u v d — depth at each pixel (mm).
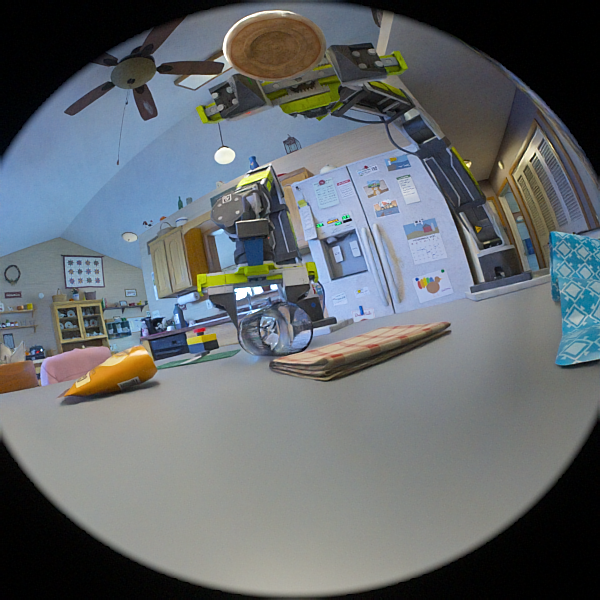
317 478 74
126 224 4943
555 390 71
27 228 3301
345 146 2523
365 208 1719
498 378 108
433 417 96
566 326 123
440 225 1526
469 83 1468
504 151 2597
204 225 3326
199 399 218
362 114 3086
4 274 3441
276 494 68
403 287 1652
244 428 134
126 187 3963
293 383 219
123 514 54
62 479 70
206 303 3354
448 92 1653
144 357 318
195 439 125
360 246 1846
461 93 1641
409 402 120
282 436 116
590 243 151
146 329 2961
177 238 3092
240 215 414
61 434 133
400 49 1165
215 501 66
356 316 1787
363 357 217
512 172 2682
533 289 384
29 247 4067
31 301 4000
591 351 72
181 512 59
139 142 3011
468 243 1471
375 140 2387
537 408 67
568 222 1756
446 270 1531
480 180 3949
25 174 1957
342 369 212
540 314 197
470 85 1495
